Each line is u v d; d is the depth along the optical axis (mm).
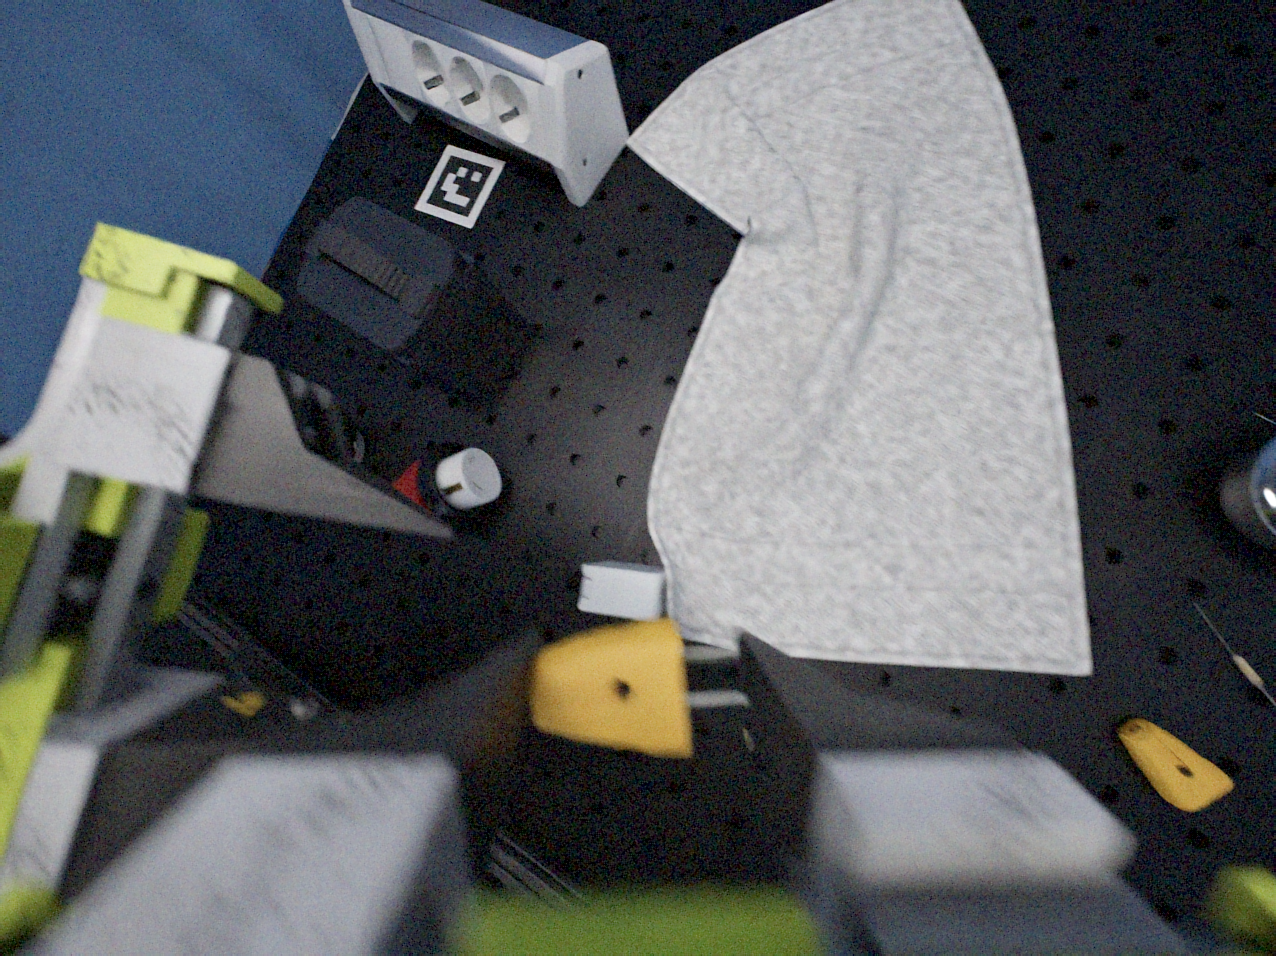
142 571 114
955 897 60
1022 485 315
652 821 342
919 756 73
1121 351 316
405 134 500
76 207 376
